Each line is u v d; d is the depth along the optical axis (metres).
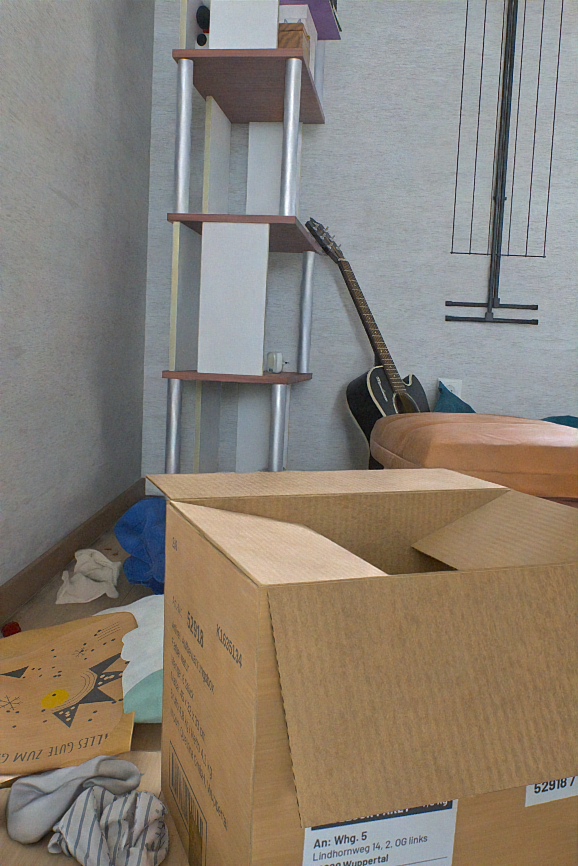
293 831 0.592
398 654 0.572
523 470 1.372
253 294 1.939
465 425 1.485
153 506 1.644
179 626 0.803
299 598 0.566
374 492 0.949
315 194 2.552
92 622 1.209
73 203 1.747
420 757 0.544
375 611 0.581
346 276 2.390
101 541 2.012
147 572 1.572
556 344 2.585
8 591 1.416
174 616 0.825
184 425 2.637
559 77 2.499
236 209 2.562
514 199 2.541
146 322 2.605
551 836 0.681
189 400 2.628
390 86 2.513
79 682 1.082
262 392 2.493
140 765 0.944
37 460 1.589
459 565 0.875
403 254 2.566
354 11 2.492
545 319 2.578
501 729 0.572
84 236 1.846
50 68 1.550
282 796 0.585
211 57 1.899
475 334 2.587
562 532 0.859
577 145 2.520
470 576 0.619
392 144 2.531
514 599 0.623
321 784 0.515
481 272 2.566
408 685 0.564
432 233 2.557
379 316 2.588
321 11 2.109
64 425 1.761
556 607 0.632
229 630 0.633
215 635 0.673
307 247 2.320
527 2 2.478
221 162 2.346
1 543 1.414
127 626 1.181
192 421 2.635
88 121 1.831
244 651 0.595
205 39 1.926
